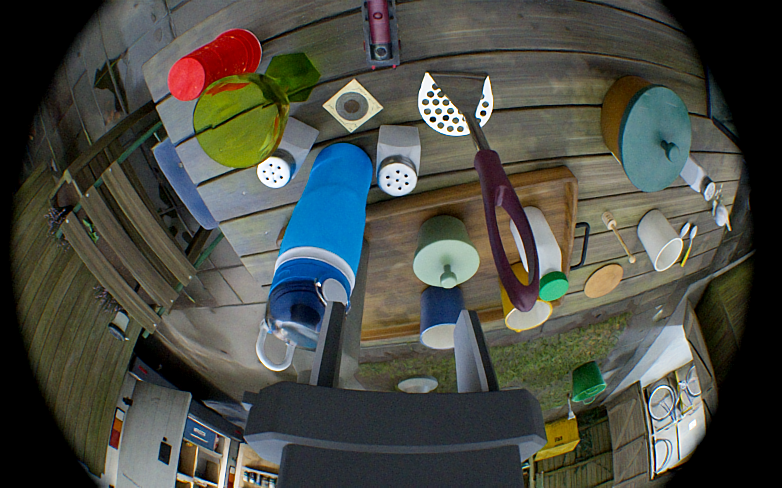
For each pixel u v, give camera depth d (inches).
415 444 3.48
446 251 16.27
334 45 12.15
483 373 5.00
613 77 11.29
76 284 54.66
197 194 28.69
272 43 11.91
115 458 52.70
